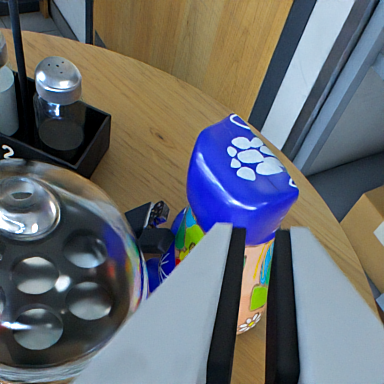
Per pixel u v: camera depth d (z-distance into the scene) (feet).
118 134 1.447
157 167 1.433
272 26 3.308
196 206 0.960
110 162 1.402
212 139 0.892
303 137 3.536
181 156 1.468
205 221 0.963
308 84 3.243
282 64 3.354
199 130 1.523
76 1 5.764
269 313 0.188
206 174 0.894
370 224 3.610
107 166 1.395
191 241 1.056
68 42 1.542
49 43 1.523
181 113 1.534
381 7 2.653
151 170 1.424
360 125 3.826
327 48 2.998
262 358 1.273
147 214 1.218
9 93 1.215
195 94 1.578
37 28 6.451
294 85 3.354
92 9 5.493
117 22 5.122
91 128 1.370
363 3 2.667
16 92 1.351
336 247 1.467
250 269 1.047
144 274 1.065
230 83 3.936
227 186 0.876
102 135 1.310
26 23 6.441
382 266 3.685
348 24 2.797
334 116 3.272
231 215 0.897
